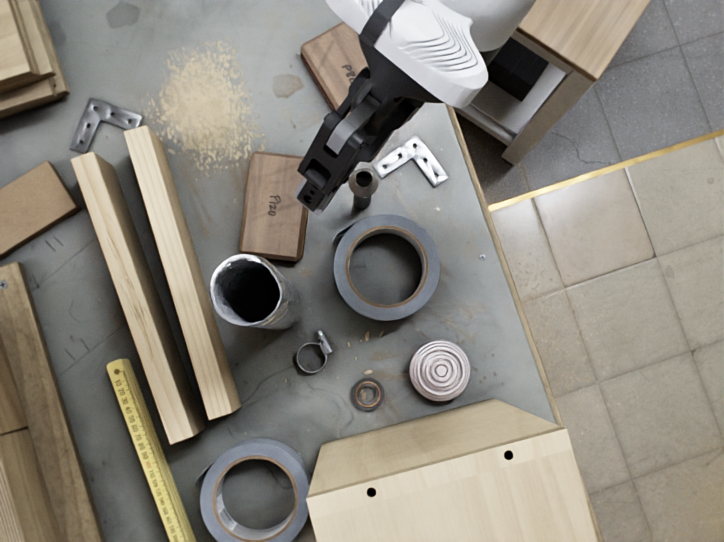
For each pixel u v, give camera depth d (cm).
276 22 97.3
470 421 79.5
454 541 61.3
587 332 176.0
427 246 90.9
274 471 92.5
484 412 83.4
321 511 61.1
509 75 156.3
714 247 178.6
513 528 61.5
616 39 117.9
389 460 68.8
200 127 95.7
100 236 86.8
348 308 94.5
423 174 96.2
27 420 90.4
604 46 117.8
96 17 96.6
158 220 87.2
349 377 93.8
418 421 90.1
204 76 96.4
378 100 49.7
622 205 178.8
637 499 173.2
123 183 94.9
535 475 61.9
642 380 175.5
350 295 90.1
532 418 71.4
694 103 181.4
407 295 94.9
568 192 178.6
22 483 84.2
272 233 92.2
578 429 174.1
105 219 87.0
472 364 94.4
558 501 61.8
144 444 89.0
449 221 95.8
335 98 93.8
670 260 178.0
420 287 90.4
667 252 178.2
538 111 141.5
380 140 52.5
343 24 94.6
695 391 175.6
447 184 96.2
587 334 176.0
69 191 94.0
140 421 89.2
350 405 93.5
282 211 92.4
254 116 96.1
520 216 177.8
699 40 182.8
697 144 180.6
